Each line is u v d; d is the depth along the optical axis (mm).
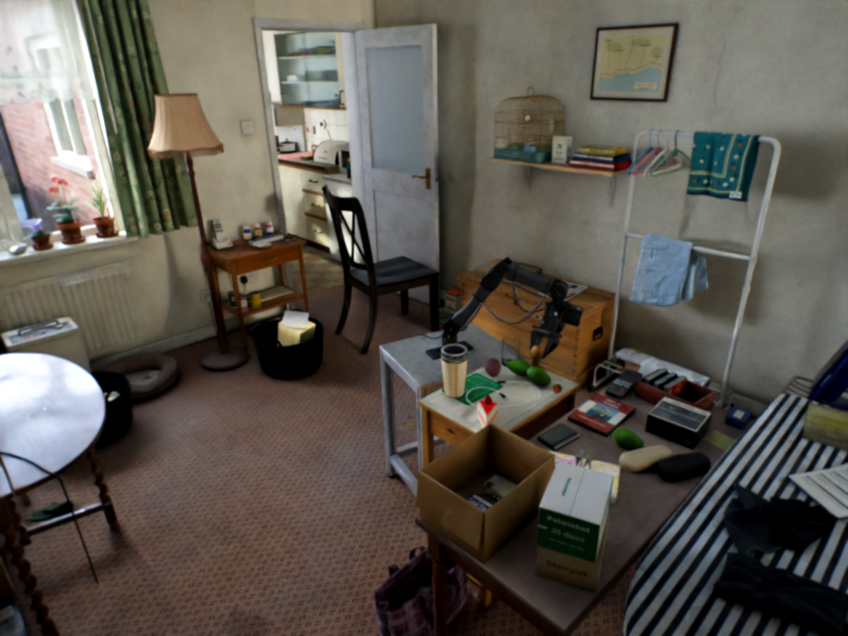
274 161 4026
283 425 3038
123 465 2756
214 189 3802
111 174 3448
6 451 1659
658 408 1713
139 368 3533
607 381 3384
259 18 3671
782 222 2672
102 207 3377
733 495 1372
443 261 4499
